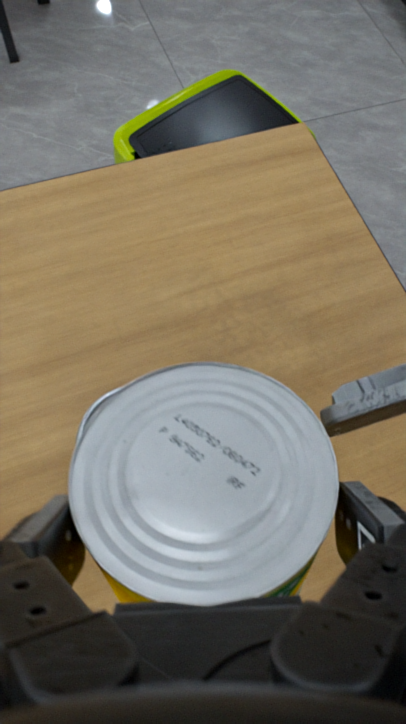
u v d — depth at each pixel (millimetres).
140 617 75
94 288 415
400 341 423
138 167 468
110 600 328
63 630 58
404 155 1535
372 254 455
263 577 118
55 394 378
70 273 418
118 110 1495
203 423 147
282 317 421
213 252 439
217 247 442
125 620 74
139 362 394
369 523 112
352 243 457
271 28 1704
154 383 158
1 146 1402
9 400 372
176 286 423
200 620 73
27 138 1422
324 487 133
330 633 55
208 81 937
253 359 404
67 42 1585
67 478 355
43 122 1450
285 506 130
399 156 1531
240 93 938
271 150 491
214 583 118
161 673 62
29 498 348
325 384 401
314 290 434
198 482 135
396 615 62
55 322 400
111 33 1620
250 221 456
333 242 456
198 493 133
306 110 1569
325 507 130
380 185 1479
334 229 462
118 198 452
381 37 1742
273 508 130
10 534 122
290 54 1662
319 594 342
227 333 411
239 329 413
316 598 340
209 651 66
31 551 107
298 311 425
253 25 1701
